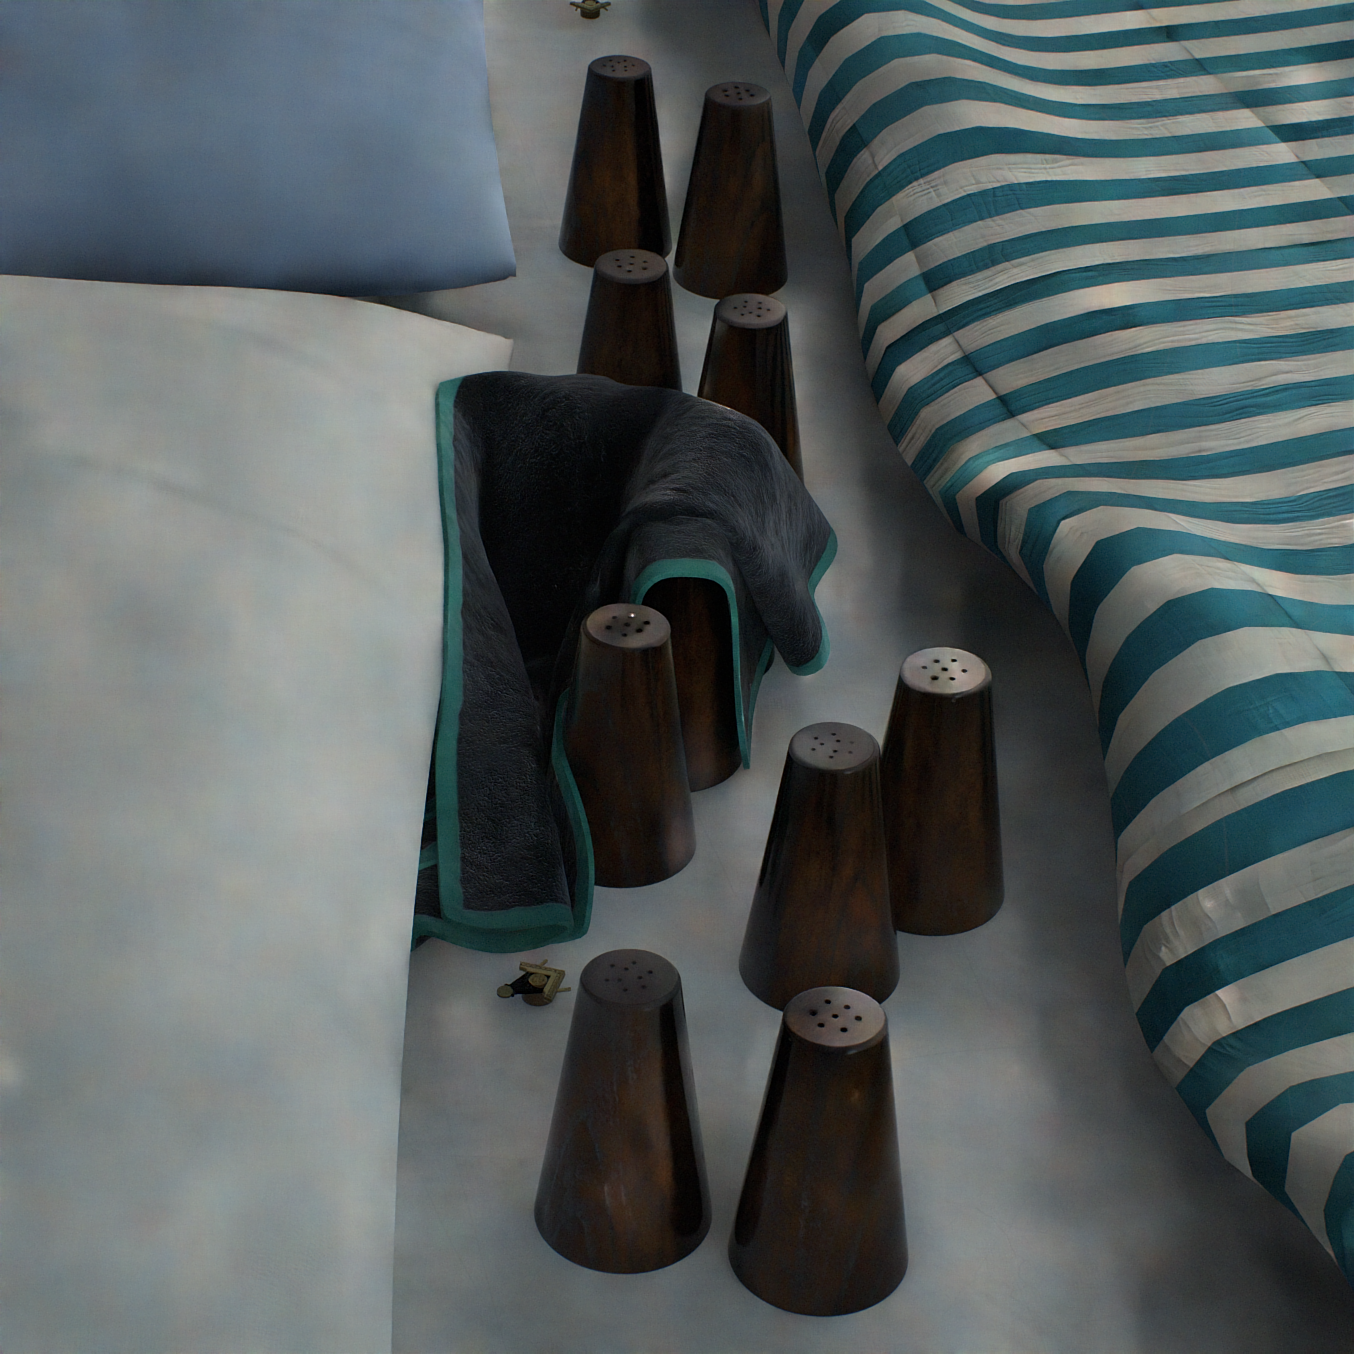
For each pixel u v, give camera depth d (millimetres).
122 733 1044
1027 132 1607
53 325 1268
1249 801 1147
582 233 1626
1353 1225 962
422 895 1170
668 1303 1027
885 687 1324
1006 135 1597
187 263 1519
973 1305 1030
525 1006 1147
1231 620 1206
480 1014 1143
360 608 1166
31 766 1020
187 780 1034
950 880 1177
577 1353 1008
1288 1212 1071
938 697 1147
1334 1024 1064
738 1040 1135
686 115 1792
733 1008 1150
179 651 1091
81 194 1507
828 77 1663
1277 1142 1005
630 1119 1012
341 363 1298
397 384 1311
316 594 1154
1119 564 1236
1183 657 1194
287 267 1519
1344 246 1545
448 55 1605
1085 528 1261
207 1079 939
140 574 1130
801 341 1574
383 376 1308
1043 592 1283
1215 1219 1067
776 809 1128
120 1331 882
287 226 1510
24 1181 899
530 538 1311
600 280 1415
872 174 1589
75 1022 936
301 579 1158
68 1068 925
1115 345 1448
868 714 1307
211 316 1303
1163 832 1153
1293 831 1137
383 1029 1012
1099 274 1504
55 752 1029
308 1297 908
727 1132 1095
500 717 1221
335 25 1575
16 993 938
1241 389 1420
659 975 1009
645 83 1596
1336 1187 973
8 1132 907
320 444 1240
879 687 1324
